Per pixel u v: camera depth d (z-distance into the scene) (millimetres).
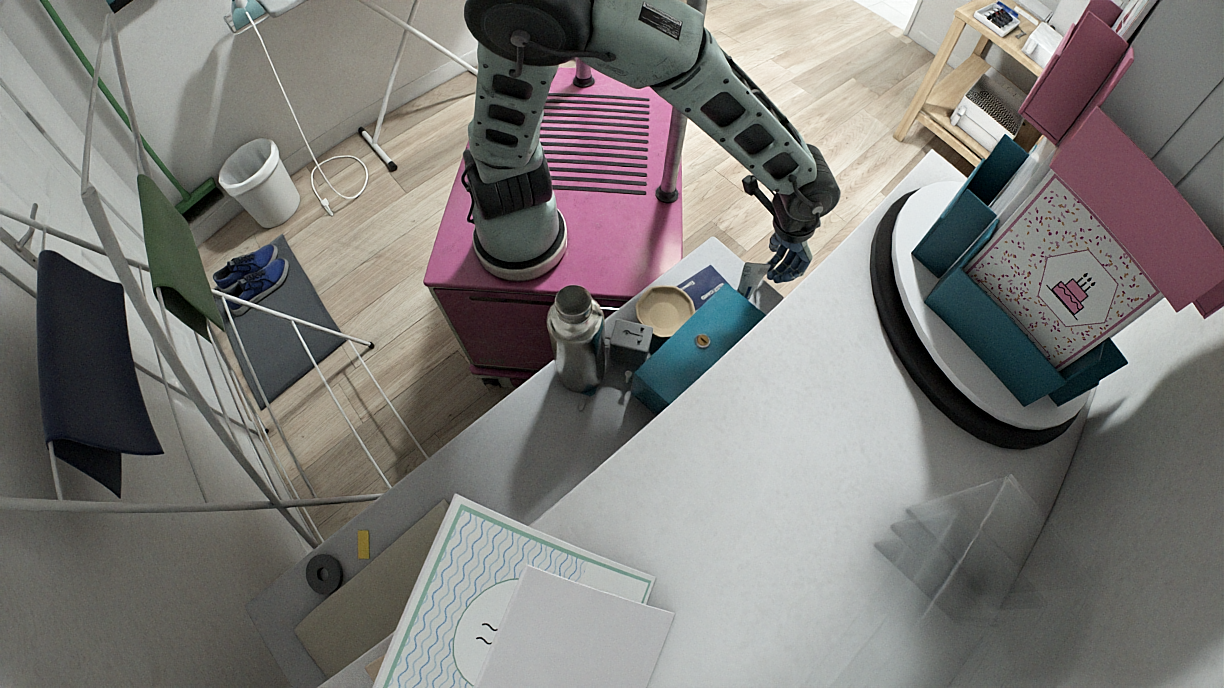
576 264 994
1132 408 264
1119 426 270
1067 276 238
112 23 438
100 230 257
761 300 825
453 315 1097
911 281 350
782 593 284
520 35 367
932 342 327
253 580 875
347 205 1868
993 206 336
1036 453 316
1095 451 286
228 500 1006
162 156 1410
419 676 186
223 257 1772
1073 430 323
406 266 1734
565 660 230
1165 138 140
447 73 2182
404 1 1737
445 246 1015
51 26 736
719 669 264
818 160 587
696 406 339
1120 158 156
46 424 379
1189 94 115
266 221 1780
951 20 2258
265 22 1379
